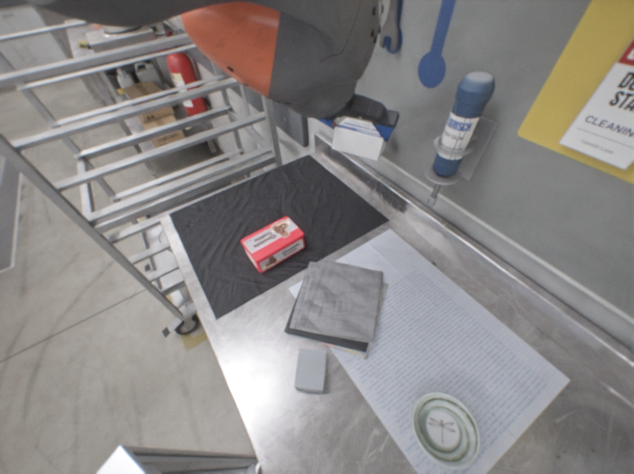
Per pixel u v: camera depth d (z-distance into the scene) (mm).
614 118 293
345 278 579
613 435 397
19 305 1644
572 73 311
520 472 378
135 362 1383
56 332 1516
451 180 456
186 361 1370
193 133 2328
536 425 410
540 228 420
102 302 1619
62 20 2686
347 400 447
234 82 790
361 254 630
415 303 545
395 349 492
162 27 1992
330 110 336
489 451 394
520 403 428
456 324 513
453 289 559
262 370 484
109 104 1801
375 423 424
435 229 600
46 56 3938
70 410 1263
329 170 840
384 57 514
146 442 1166
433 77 452
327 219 707
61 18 2675
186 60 1682
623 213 330
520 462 385
